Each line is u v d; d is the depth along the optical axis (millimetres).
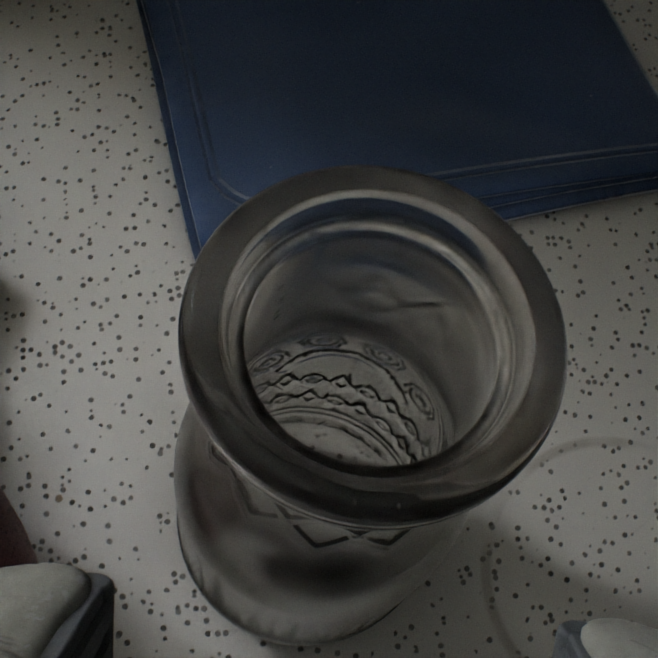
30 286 279
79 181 296
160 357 274
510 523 265
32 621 79
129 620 242
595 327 295
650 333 296
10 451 258
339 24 327
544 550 263
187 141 296
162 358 274
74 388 267
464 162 305
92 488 256
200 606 246
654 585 262
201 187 290
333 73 318
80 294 280
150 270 286
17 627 78
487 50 330
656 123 324
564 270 302
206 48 313
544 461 274
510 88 324
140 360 273
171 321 280
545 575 260
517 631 252
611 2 359
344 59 321
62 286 280
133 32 324
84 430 263
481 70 326
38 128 303
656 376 290
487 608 254
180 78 306
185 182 290
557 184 306
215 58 311
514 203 305
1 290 277
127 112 309
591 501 271
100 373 270
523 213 304
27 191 293
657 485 275
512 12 340
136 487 258
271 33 321
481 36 333
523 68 329
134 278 284
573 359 289
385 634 249
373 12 332
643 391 287
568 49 335
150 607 245
